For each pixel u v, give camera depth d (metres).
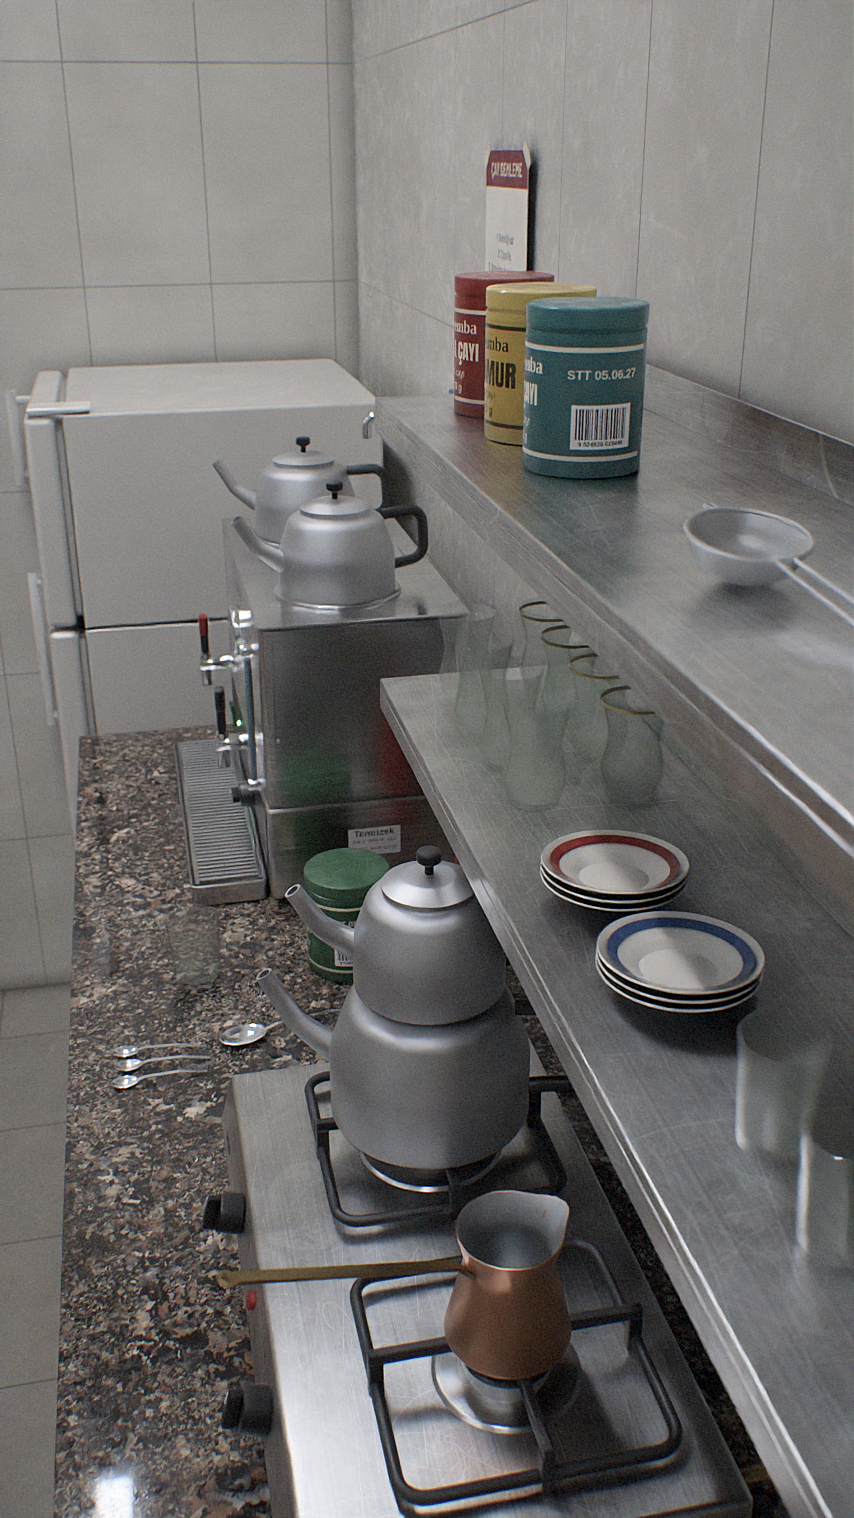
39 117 2.569
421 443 1.164
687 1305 0.713
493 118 1.745
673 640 0.682
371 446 2.365
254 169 2.682
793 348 1.026
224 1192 1.336
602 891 0.985
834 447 0.950
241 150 2.664
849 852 0.502
